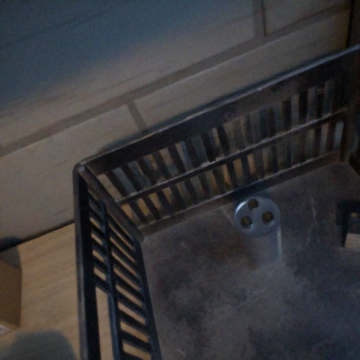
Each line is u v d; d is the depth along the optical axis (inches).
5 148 18.15
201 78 17.83
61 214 23.43
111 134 19.19
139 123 19.13
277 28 16.66
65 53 15.02
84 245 12.22
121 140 19.71
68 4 13.56
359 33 16.57
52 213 23.11
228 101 14.08
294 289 16.00
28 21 13.67
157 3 14.38
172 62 16.66
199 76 17.71
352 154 18.21
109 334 17.76
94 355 9.94
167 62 16.60
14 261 22.83
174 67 16.90
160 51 16.07
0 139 17.55
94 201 15.18
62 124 17.89
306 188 19.00
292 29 17.02
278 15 16.15
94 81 16.39
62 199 22.29
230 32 16.22
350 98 15.53
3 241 24.09
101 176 21.57
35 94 16.14
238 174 21.38
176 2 14.54
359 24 16.30
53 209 22.82
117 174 21.80
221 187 18.59
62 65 15.39
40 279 21.27
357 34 16.75
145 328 15.39
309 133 21.58
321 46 18.20
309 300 15.52
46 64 15.18
